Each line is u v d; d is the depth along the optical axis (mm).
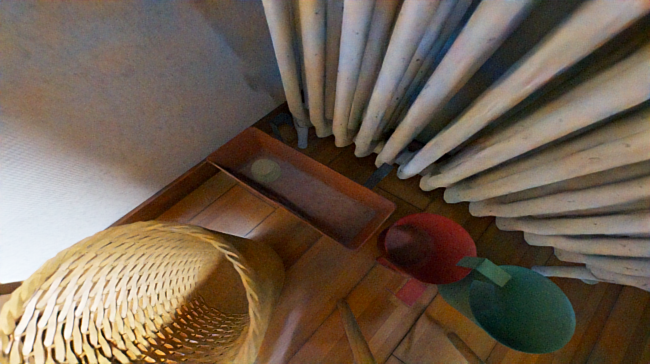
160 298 360
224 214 524
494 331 350
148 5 245
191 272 442
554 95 230
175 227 225
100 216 414
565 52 135
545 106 212
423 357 401
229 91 416
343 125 373
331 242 490
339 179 444
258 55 403
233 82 407
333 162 573
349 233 491
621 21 114
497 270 291
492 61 284
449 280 342
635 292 433
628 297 430
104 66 257
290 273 466
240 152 510
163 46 285
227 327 374
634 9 109
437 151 286
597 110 151
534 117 222
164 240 306
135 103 311
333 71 325
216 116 438
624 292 433
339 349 410
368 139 366
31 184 292
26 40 203
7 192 280
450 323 421
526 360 395
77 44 228
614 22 115
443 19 195
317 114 385
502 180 278
